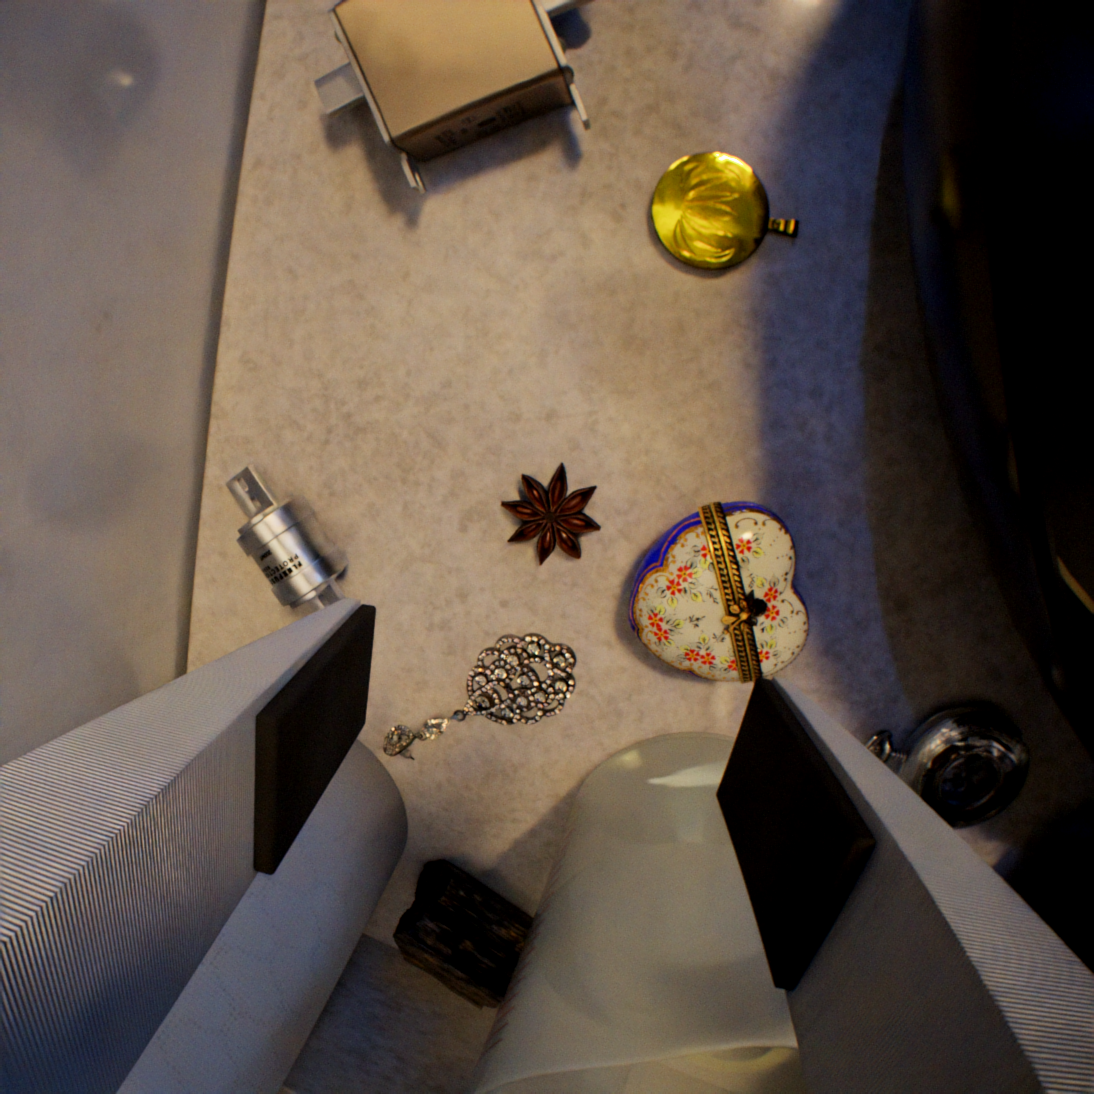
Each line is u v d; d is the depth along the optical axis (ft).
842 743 0.167
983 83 0.174
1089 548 0.404
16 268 0.452
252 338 0.714
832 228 0.413
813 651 0.611
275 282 0.667
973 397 0.279
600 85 0.434
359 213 0.591
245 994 0.658
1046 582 0.272
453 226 0.563
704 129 0.419
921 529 0.499
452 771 0.910
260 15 0.513
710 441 0.564
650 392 0.568
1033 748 0.521
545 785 0.855
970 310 0.248
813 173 0.396
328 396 0.715
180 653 1.020
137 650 0.897
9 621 0.637
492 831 0.933
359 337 0.664
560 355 0.588
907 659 0.561
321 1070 0.966
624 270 0.519
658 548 0.595
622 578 0.676
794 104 0.372
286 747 0.183
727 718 0.695
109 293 0.557
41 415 0.557
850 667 0.598
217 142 0.572
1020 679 0.502
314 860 0.797
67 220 0.470
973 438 0.300
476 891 0.924
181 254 0.618
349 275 0.632
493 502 0.699
